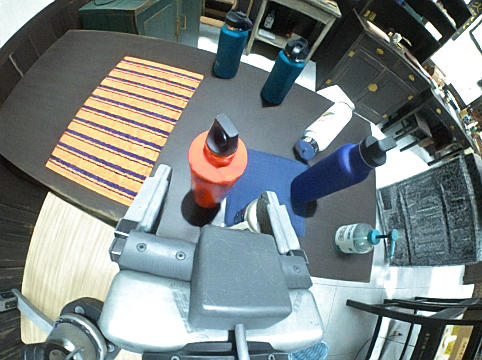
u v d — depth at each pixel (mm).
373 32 1046
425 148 2181
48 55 410
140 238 75
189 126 446
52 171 323
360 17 1133
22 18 202
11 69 288
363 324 1101
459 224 728
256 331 57
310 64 1967
